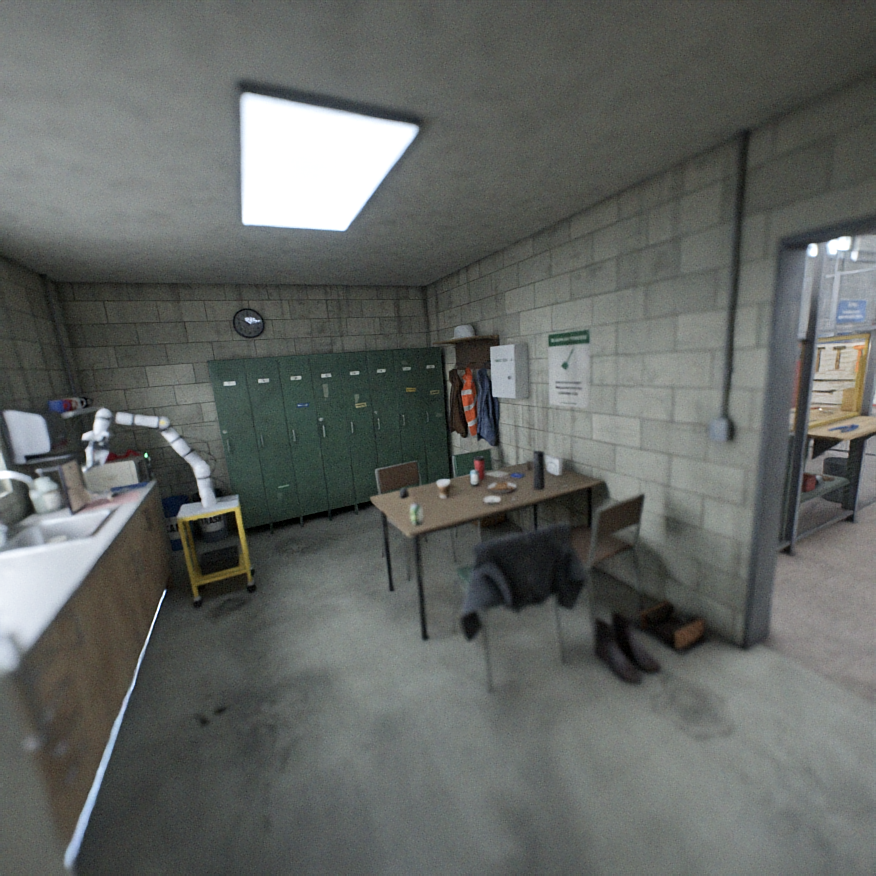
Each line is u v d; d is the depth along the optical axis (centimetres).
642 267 238.0
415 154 180.5
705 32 121.6
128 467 314.3
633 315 248.2
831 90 155.9
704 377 215.8
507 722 185.7
